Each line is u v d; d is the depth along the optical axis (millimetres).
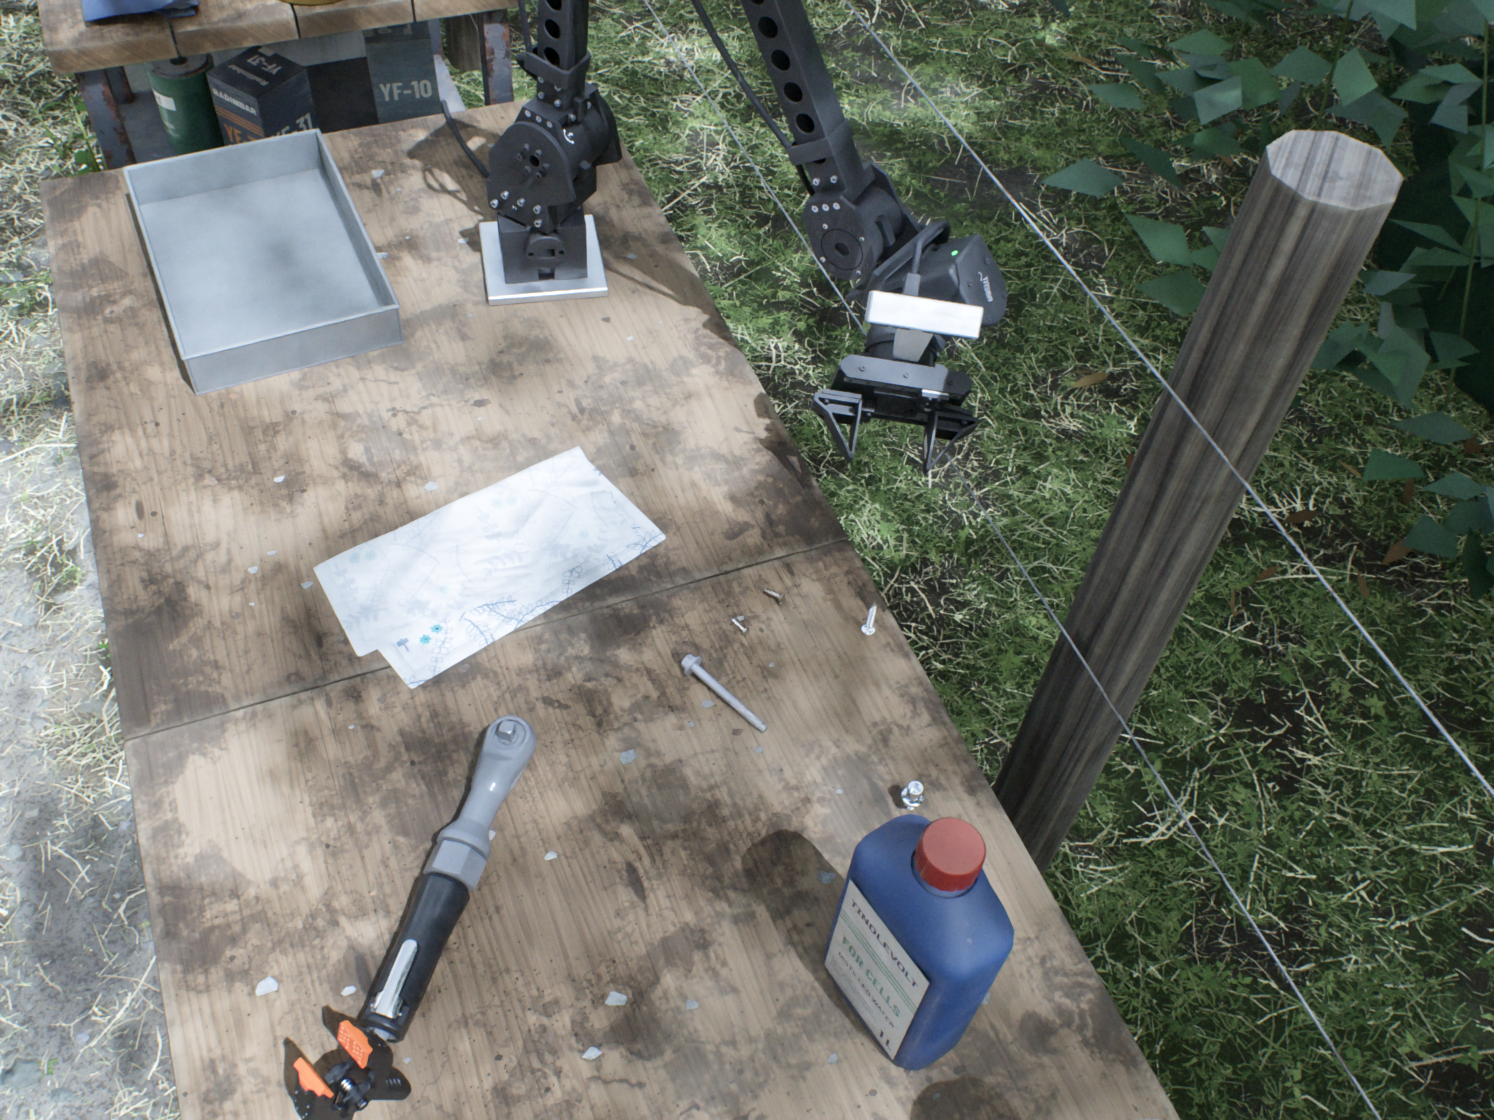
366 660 1107
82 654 2085
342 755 1052
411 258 1414
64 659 2078
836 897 1005
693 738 1081
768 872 1014
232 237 1412
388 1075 878
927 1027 859
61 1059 1717
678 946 975
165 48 1651
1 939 1806
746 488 1247
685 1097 910
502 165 1292
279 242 1412
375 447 1250
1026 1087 929
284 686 1087
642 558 1190
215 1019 923
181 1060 905
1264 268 817
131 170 1401
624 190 1506
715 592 1172
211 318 1336
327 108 2215
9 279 2587
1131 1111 923
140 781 1028
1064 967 983
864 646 1146
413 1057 916
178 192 1441
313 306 1356
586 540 1195
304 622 1126
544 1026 934
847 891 857
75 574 2176
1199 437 920
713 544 1204
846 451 1165
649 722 1088
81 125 2682
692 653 1131
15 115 2899
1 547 2200
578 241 1356
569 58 1195
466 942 967
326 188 1471
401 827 1018
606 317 1376
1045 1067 938
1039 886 1021
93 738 1998
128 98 2185
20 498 2264
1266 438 921
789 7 1055
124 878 1869
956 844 777
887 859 814
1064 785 1266
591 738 1075
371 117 2208
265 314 1345
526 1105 901
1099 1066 940
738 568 1192
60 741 1992
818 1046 937
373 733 1066
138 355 1303
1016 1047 945
